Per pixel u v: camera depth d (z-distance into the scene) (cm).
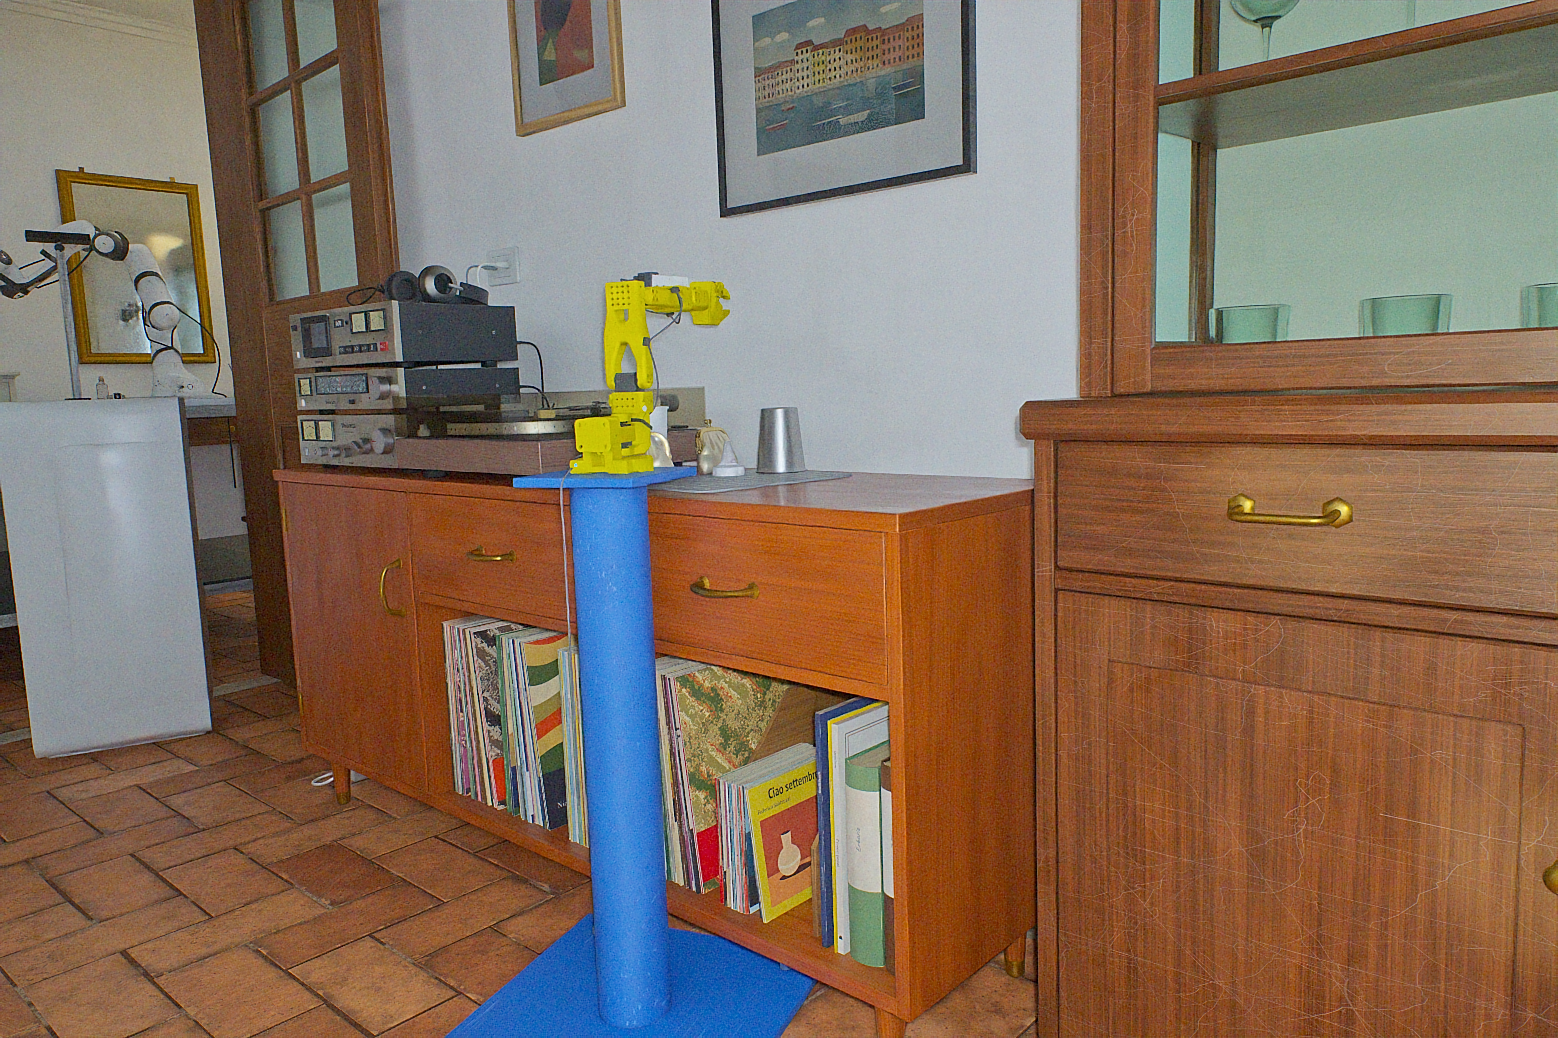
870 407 176.8
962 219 161.4
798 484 155.9
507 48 230.6
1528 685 85.5
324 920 181.9
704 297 161.2
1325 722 95.3
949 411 166.7
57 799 243.0
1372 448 91.0
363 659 209.4
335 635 216.3
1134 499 105.2
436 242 257.7
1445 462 87.5
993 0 154.1
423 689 195.5
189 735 283.8
